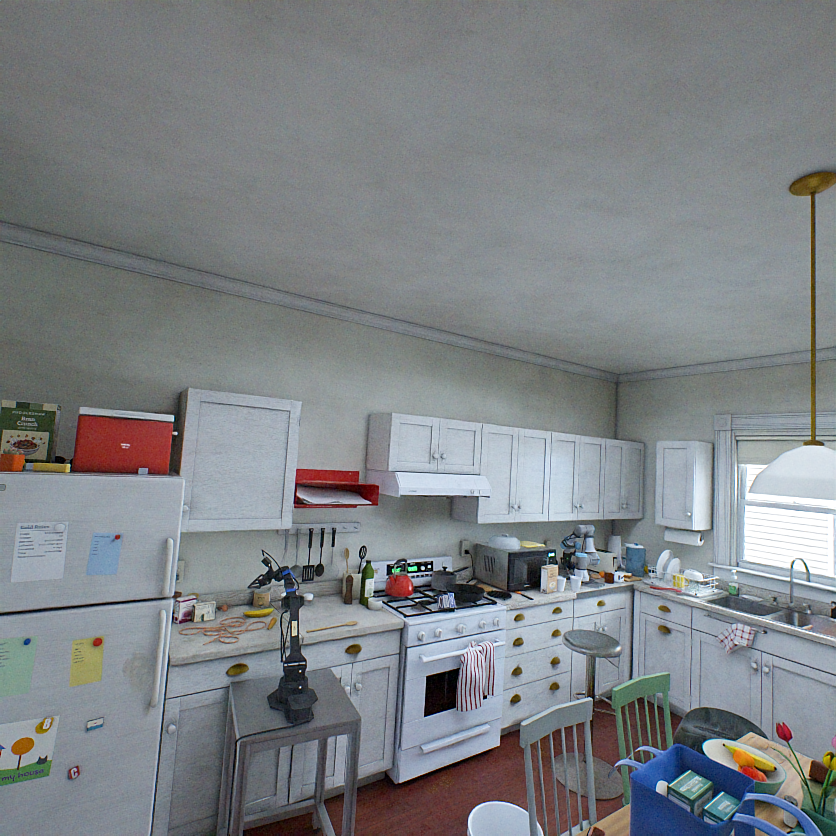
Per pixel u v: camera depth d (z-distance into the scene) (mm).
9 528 1671
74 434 2377
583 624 3572
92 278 2438
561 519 3881
